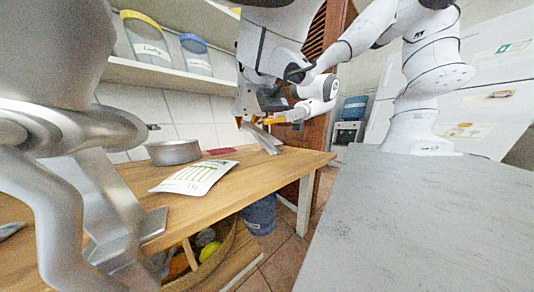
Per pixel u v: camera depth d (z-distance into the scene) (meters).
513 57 0.611
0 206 0.214
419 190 0.214
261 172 0.325
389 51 1.324
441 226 0.141
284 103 0.170
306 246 0.672
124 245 0.111
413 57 0.383
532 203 0.172
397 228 0.141
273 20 0.108
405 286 0.091
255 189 0.239
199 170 0.268
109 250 0.107
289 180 0.299
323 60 0.414
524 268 0.099
